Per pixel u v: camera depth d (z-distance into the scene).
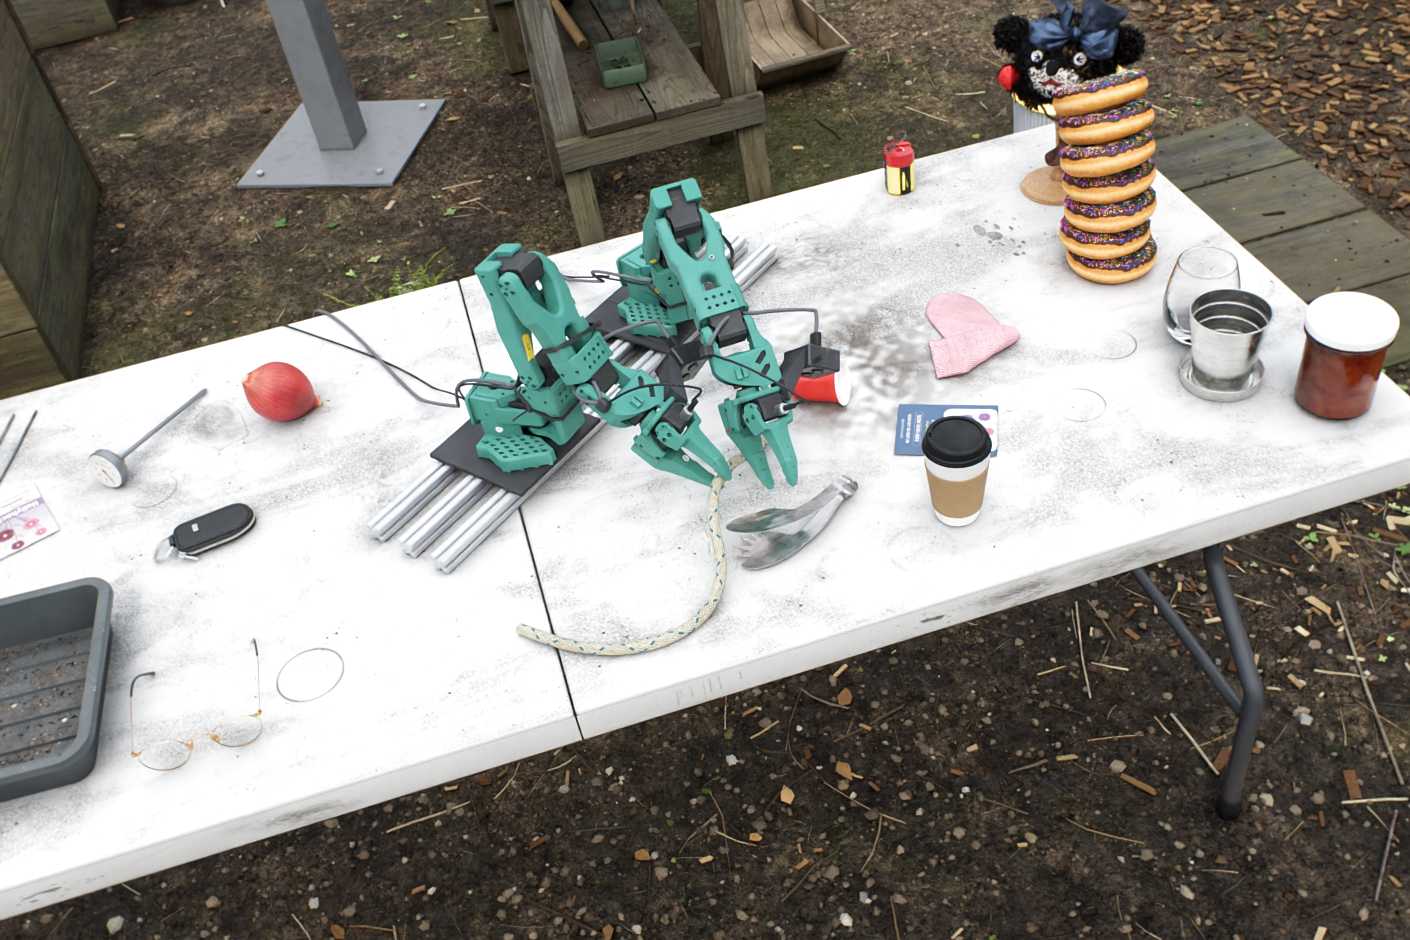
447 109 3.763
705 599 1.318
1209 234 1.656
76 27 4.433
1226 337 1.379
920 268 1.678
